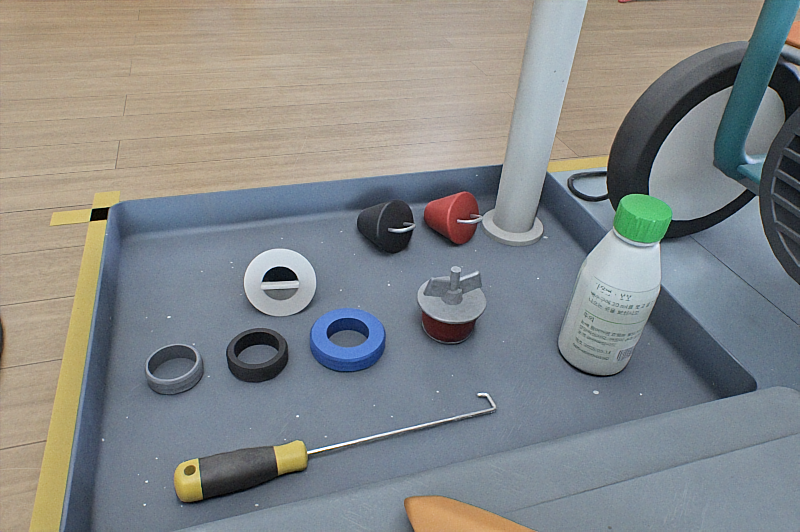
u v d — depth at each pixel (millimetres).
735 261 592
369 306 500
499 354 464
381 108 848
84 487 334
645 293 399
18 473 364
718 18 1391
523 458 254
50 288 501
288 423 400
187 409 405
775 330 512
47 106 788
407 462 382
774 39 433
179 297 495
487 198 653
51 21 1079
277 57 995
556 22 463
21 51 947
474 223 588
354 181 592
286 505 232
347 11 1250
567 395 435
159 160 689
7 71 877
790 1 416
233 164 691
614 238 399
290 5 1262
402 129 796
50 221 578
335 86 906
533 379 445
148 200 539
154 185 644
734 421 277
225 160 698
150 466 369
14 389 415
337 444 379
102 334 425
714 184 571
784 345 497
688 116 512
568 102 909
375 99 874
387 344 466
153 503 349
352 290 516
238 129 766
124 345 448
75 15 1116
